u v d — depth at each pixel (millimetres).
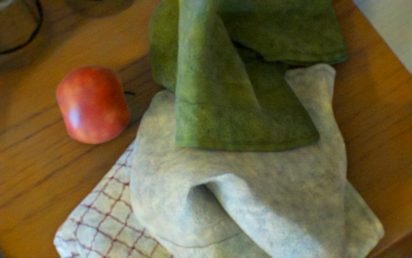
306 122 934
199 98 876
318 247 873
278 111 932
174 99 947
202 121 873
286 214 859
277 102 938
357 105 960
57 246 905
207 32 890
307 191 900
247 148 889
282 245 866
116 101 901
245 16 970
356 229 904
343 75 972
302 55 954
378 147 943
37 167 945
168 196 852
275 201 859
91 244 880
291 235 862
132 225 891
